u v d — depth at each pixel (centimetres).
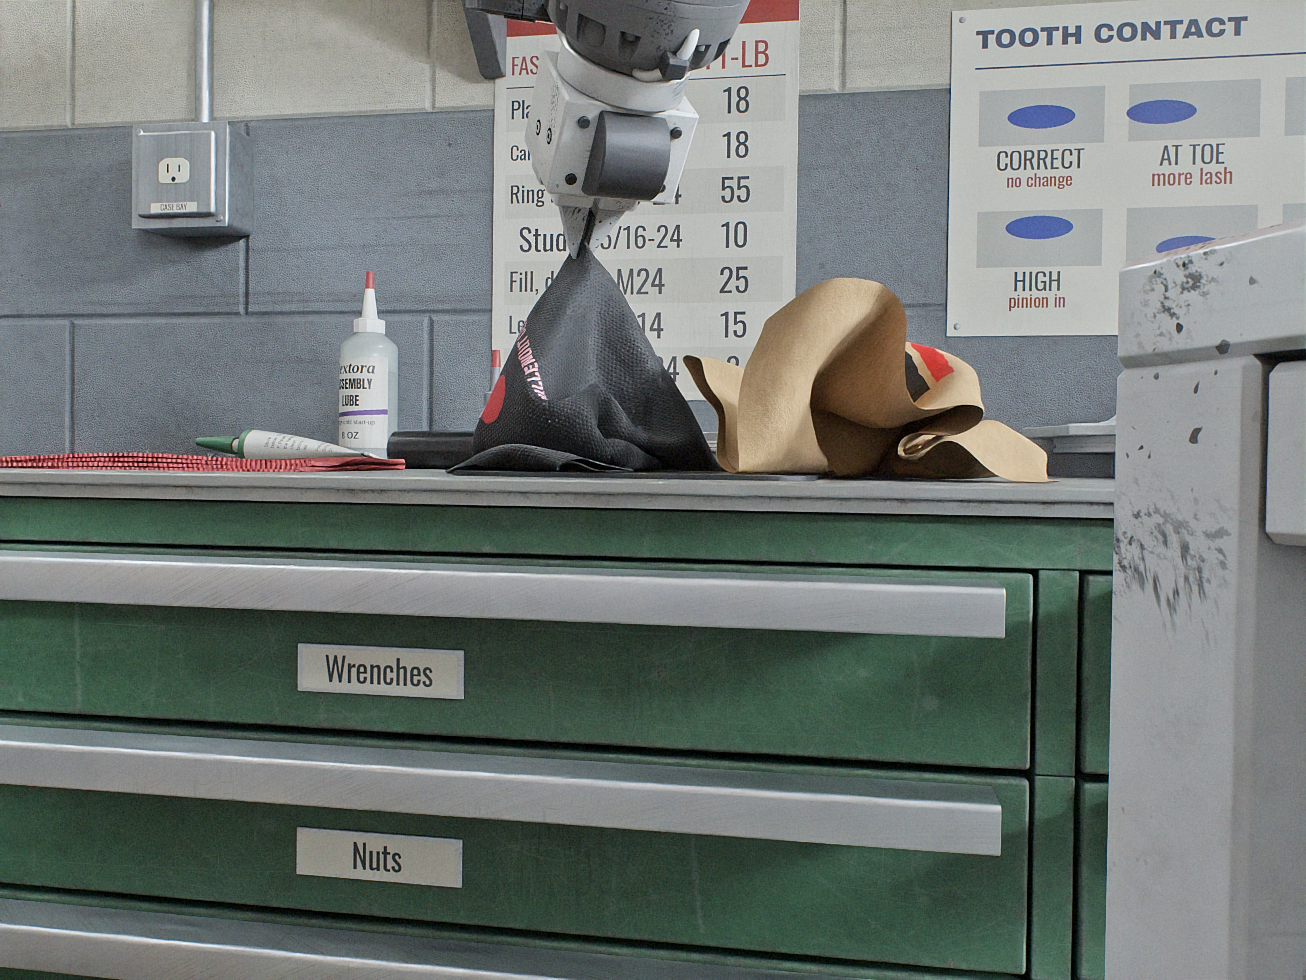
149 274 112.7
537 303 59.5
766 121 101.2
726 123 101.9
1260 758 13.7
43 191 114.7
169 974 47.5
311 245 109.5
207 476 48.3
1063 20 96.5
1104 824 43.1
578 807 44.1
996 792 43.8
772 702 45.3
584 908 46.8
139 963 47.7
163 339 112.6
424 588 45.1
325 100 109.0
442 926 48.6
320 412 109.7
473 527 47.5
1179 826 14.6
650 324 103.4
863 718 44.6
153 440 112.9
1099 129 96.2
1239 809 13.7
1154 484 15.1
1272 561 13.7
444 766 45.6
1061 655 43.5
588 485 45.3
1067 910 43.6
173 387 112.5
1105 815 43.1
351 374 96.6
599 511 46.6
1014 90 97.3
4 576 48.6
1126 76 95.7
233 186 106.5
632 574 44.2
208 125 105.4
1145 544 15.3
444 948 47.1
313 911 50.1
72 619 50.9
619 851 46.5
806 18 100.7
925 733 44.2
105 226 113.5
